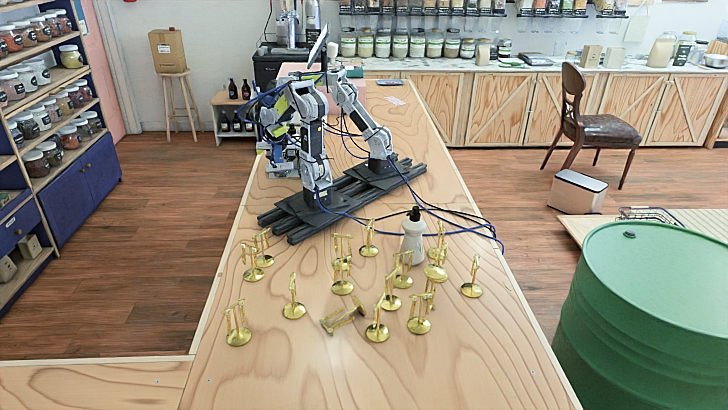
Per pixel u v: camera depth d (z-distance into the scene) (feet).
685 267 4.867
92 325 7.840
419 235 4.085
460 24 14.271
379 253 4.380
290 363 3.241
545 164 13.370
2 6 8.062
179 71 13.633
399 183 5.535
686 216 11.289
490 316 3.682
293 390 3.050
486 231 4.744
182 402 2.956
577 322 5.078
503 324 3.609
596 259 4.958
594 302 4.757
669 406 4.498
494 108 13.910
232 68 14.575
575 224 10.259
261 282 3.983
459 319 3.646
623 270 4.802
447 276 4.075
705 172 13.526
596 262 4.912
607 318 4.612
